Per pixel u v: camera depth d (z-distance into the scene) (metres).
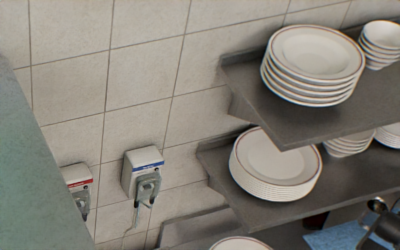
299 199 1.800
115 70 1.573
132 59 1.564
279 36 1.571
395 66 1.677
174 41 1.565
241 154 1.812
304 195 1.809
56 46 1.456
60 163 1.768
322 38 1.579
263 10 1.584
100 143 1.760
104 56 1.527
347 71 1.487
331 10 1.664
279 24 1.640
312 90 1.493
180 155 1.922
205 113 1.812
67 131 1.680
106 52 1.519
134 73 1.602
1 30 1.375
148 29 1.508
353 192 1.818
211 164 1.885
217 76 1.711
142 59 1.575
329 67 1.542
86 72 1.546
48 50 1.458
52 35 1.429
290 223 2.358
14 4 1.337
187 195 2.099
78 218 1.036
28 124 1.179
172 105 1.740
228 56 1.651
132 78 1.612
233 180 1.845
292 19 1.642
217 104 1.799
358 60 1.511
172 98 1.718
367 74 1.654
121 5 1.430
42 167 1.109
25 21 1.378
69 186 1.748
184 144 1.888
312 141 1.508
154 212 2.110
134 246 2.232
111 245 2.177
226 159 1.899
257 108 1.566
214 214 2.208
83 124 1.680
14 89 1.243
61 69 1.513
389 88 1.619
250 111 1.581
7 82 1.257
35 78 1.508
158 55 1.582
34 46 1.436
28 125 1.178
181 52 1.600
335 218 2.375
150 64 1.596
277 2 1.580
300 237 2.317
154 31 1.519
